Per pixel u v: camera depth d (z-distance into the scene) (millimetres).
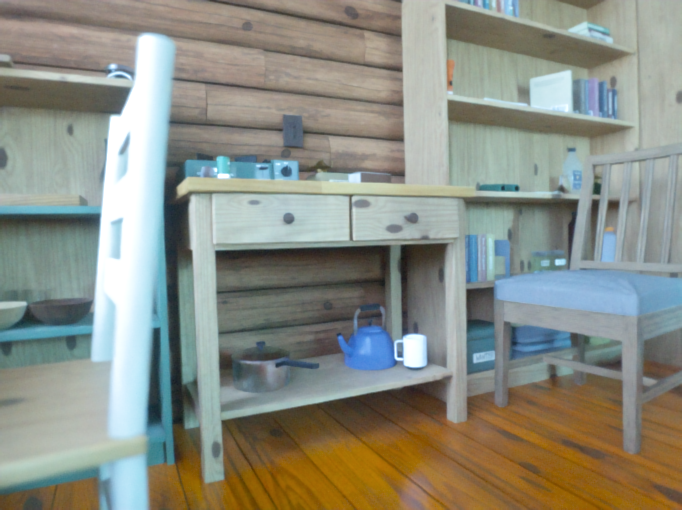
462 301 1587
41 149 1423
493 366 1915
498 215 2215
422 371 1596
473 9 1803
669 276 2184
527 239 2302
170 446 1332
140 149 456
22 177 1403
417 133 1899
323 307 1884
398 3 2023
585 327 1434
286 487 1203
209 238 1217
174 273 1626
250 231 1243
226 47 1702
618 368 2167
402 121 2018
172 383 1655
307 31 1826
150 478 1258
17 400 561
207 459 1226
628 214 2315
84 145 1475
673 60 2124
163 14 1594
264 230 1260
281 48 1804
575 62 2373
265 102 1758
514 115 2016
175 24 1620
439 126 1770
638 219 2279
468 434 1500
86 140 1477
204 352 1218
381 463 1322
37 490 1195
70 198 1245
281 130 1827
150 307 468
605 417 1598
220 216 1208
